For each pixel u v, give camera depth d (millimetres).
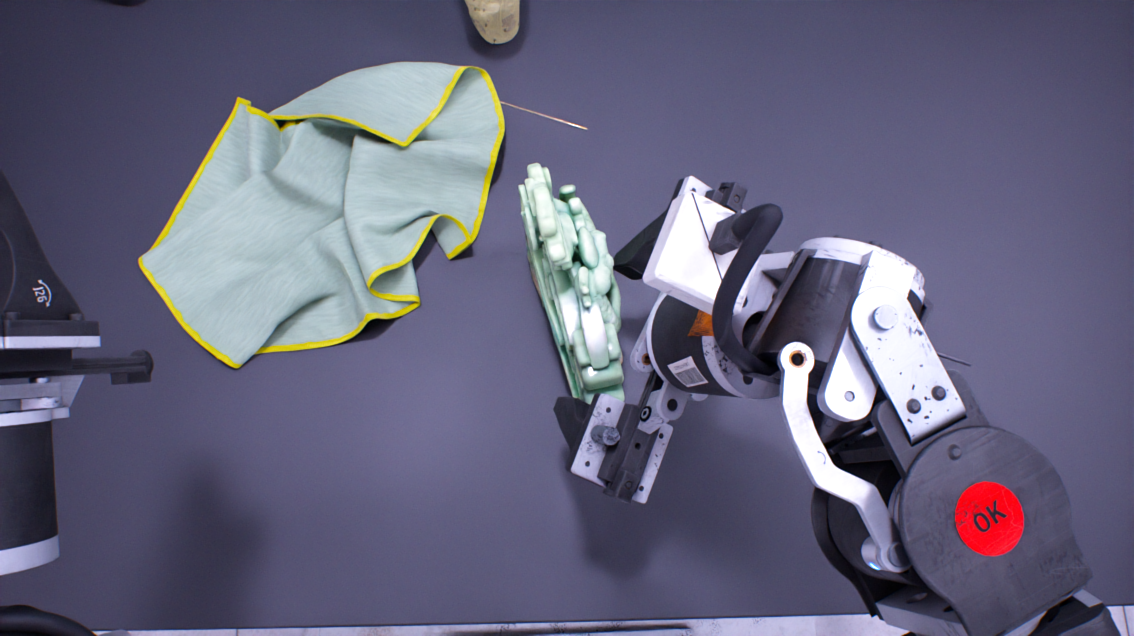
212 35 697
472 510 606
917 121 686
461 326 639
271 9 703
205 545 598
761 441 621
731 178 671
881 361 343
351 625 586
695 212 349
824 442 418
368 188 649
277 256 648
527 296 646
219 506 604
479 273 649
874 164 676
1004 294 651
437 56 694
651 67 695
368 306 617
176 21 700
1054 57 702
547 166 672
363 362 631
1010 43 705
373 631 846
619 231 659
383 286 640
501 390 628
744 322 425
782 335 373
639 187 669
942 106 690
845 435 424
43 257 358
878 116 687
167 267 637
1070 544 339
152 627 584
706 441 620
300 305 627
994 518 337
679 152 676
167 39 695
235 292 628
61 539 597
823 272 372
